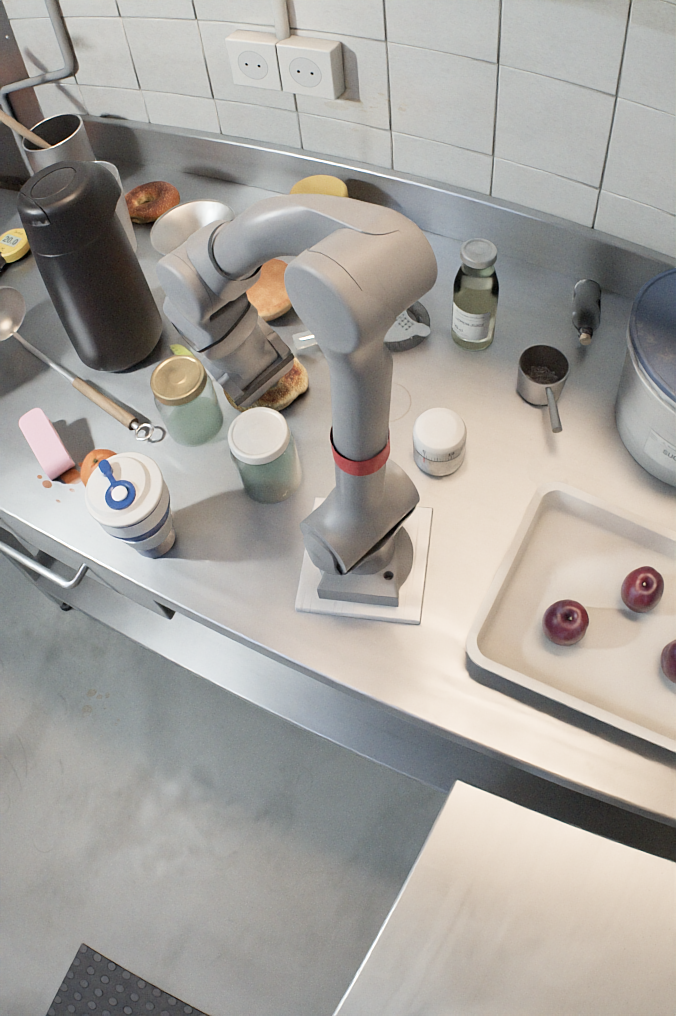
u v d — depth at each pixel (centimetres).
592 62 77.6
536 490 86.2
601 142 87.1
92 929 142.9
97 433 99.2
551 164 94.0
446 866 71.1
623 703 77.3
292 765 160.0
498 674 76.7
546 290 105.8
